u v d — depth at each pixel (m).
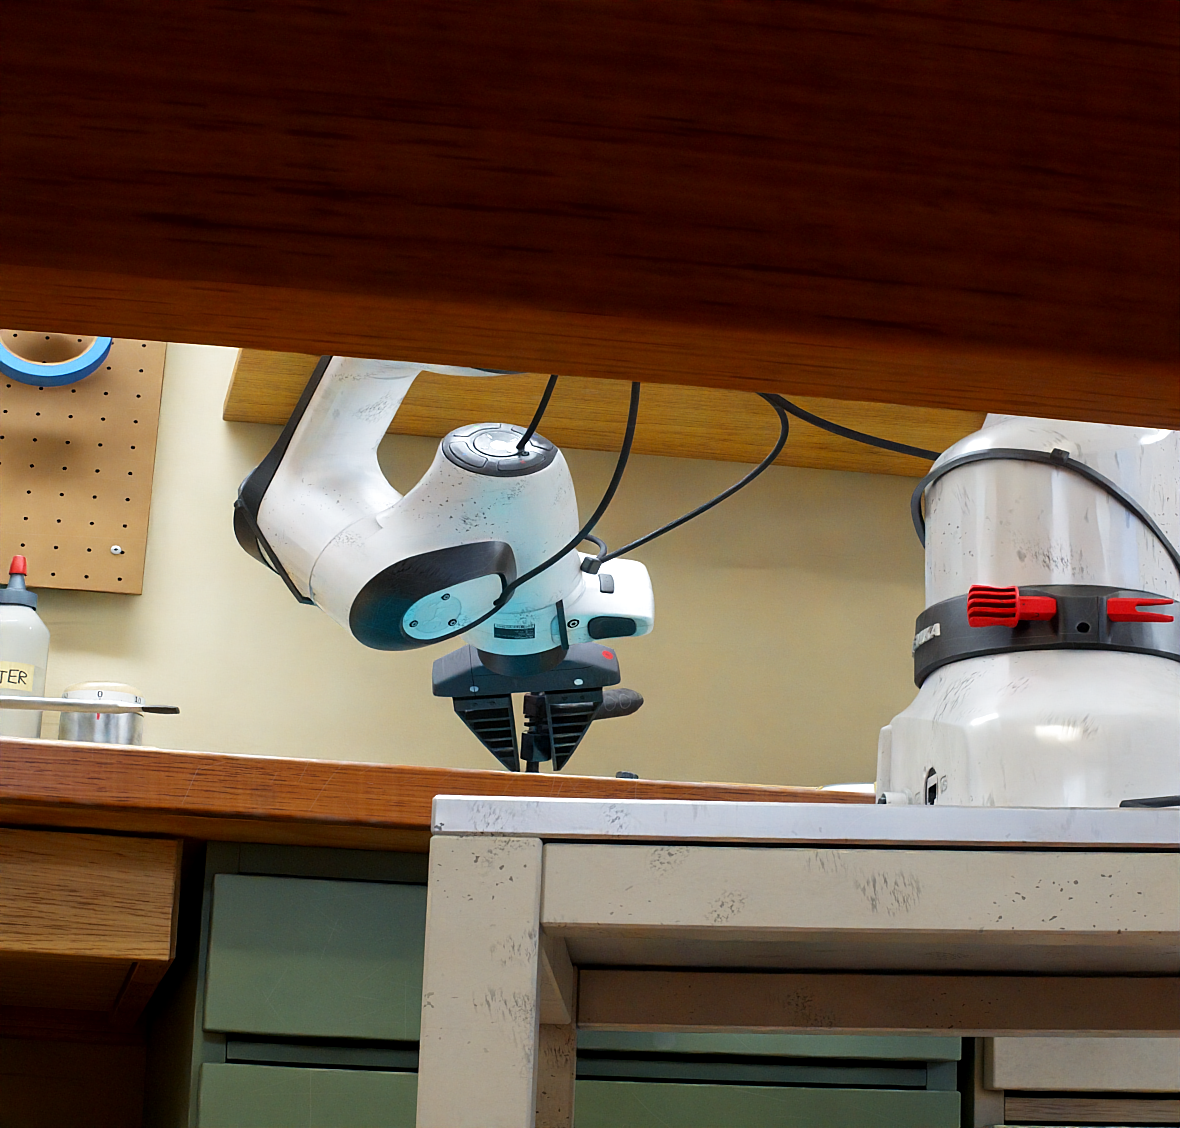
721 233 0.291
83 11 0.284
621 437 2.204
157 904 1.439
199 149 0.282
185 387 2.193
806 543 2.258
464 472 1.668
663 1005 1.297
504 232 0.286
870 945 1.202
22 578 2.057
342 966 1.448
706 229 0.290
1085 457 1.132
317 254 0.280
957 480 1.153
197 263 0.277
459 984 0.894
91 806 1.378
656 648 2.201
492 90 0.291
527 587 1.735
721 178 0.293
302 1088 1.422
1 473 2.111
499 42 0.293
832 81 0.300
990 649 1.098
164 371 2.194
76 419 2.138
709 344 0.292
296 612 2.150
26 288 0.279
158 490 2.160
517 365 0.300
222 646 2.129
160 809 1.382
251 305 0.283
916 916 0.901
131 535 2.116
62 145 0.279
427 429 2.196
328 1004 1.440
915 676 1.154
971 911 0.901
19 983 1.677
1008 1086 1.500
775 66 0.299
